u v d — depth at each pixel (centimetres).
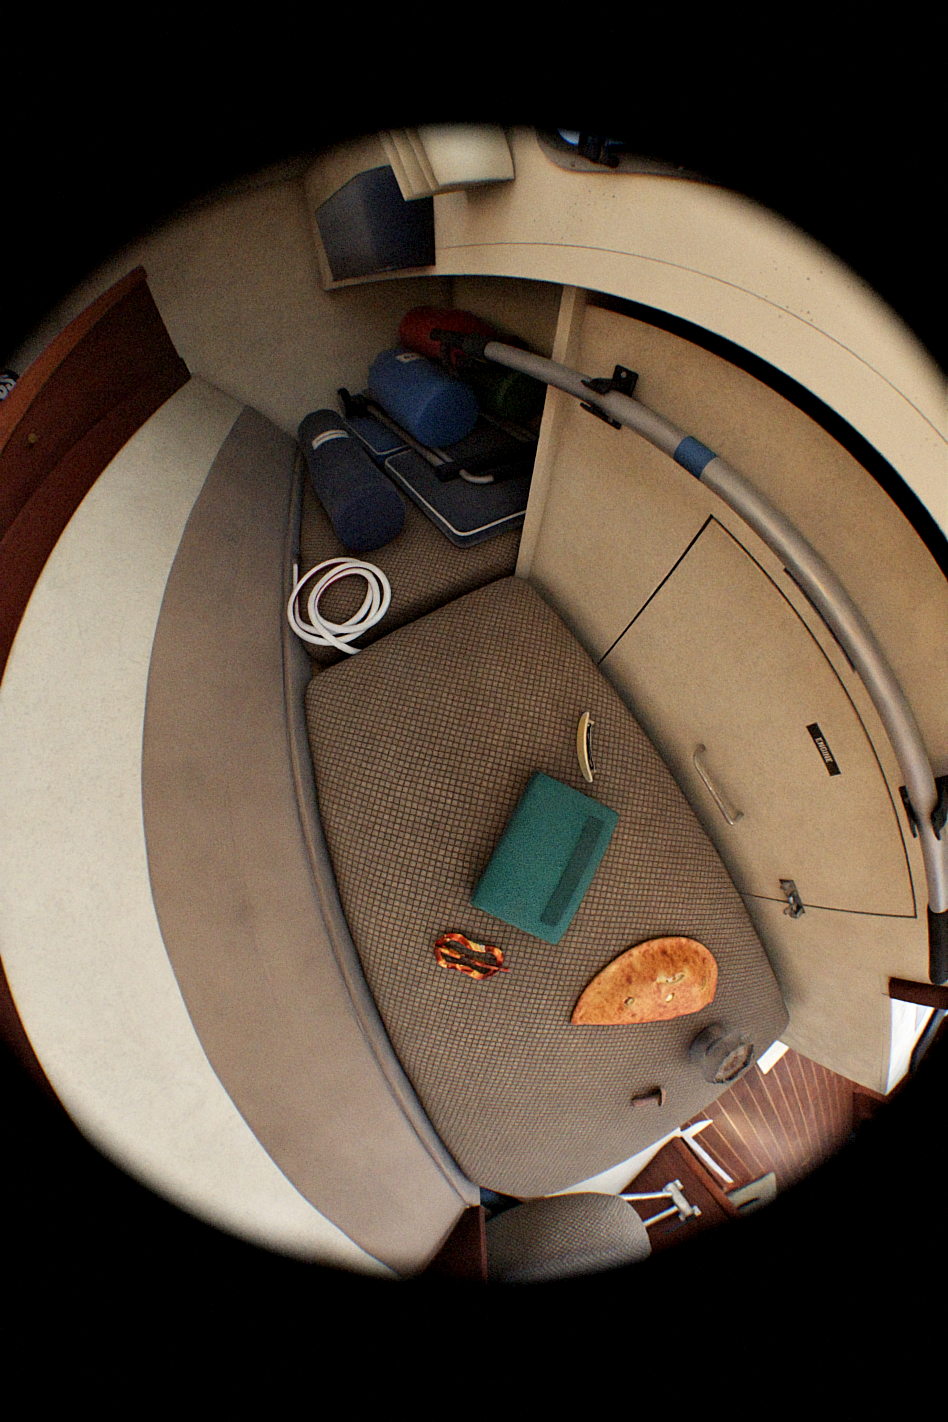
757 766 32.6
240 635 42.3
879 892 15.4
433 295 49.1
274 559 53.7
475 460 56.2
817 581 14.2
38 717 14.4
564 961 36.0
